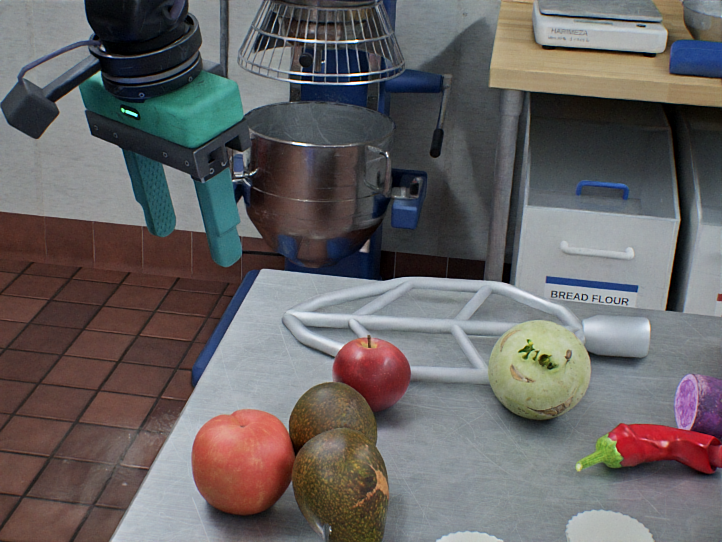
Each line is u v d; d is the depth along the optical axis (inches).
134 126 29.41
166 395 114.38
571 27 99.61
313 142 117.89
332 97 117.97
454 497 38.50
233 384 44.72
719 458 40.00
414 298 52.72
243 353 47.08
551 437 42.27
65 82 27.81
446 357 47.60
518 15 114.80
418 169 131.25
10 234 141.81
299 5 100.91
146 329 127.23
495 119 127.81
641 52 102.05
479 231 132.91
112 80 28.41
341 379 42.38
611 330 47.39
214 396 43.82
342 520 34.08
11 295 133.65
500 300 52.97
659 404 44.87
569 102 116.07
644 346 47.27
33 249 142.11
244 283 132.37
